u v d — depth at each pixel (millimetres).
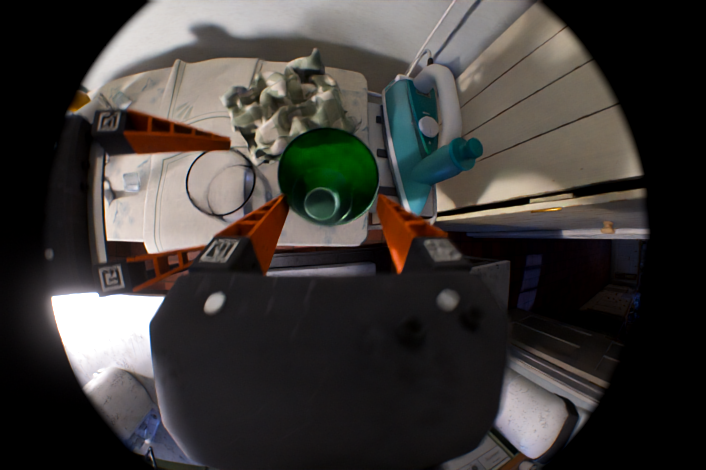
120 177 207
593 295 2525
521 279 1629
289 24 308
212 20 255
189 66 230
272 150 218
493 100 327
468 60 371
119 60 247
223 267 59
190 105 234
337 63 443
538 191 258
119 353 193
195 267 58
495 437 707
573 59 139
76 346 162
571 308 2100
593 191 341
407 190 302
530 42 198
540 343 899
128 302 205
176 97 227
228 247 69
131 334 203
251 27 300
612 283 2867
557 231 707
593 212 216
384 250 1091
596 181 157
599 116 132
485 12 224
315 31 335
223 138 118
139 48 246
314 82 252
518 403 165
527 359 811
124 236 210
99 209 67
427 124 255
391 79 498
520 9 185
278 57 408
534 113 240
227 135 251
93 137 56
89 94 171
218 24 270
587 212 224
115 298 198
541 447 107
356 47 385
